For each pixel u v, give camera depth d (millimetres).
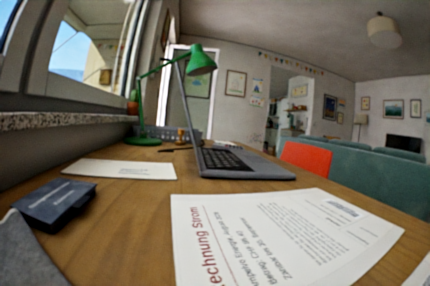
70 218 134
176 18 2014
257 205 237
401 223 146
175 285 93
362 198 263
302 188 324
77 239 109
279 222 191
